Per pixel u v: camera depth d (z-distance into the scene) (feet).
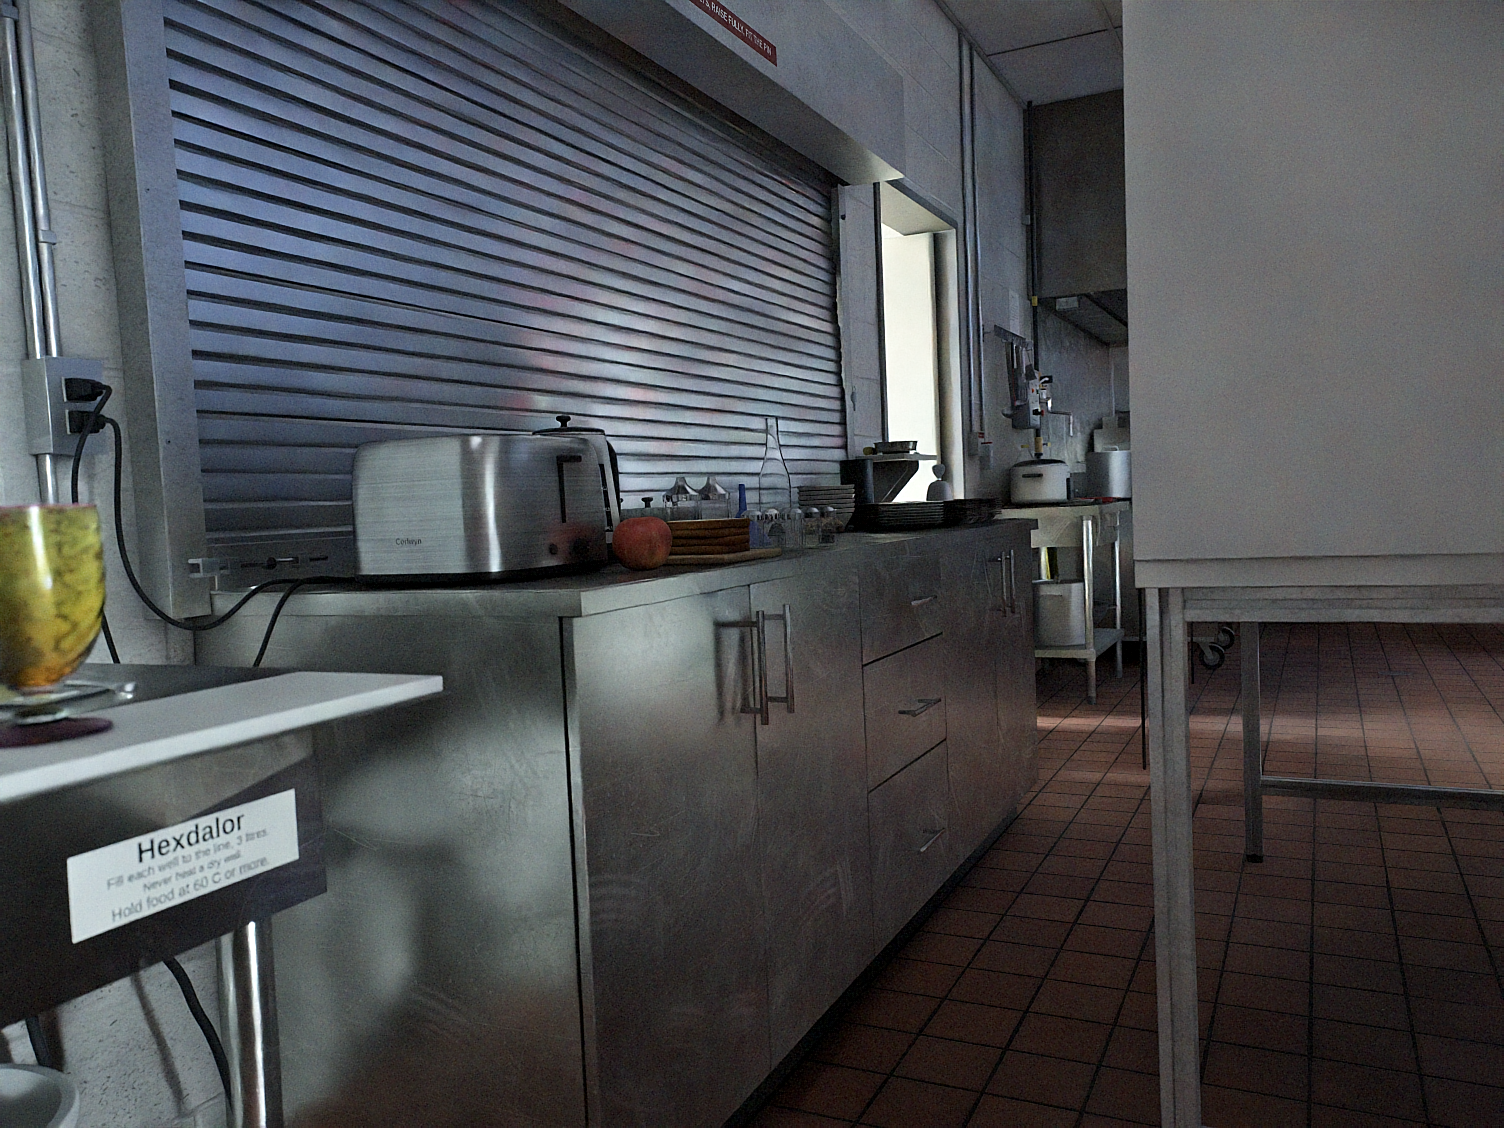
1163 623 4.456
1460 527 3.949
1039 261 20.507
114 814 2.833
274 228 5.659
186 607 5.081
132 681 3.106
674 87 9.374
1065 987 7.634
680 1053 5.091
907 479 13.000
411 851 4.842
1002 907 9.129
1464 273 3.893
